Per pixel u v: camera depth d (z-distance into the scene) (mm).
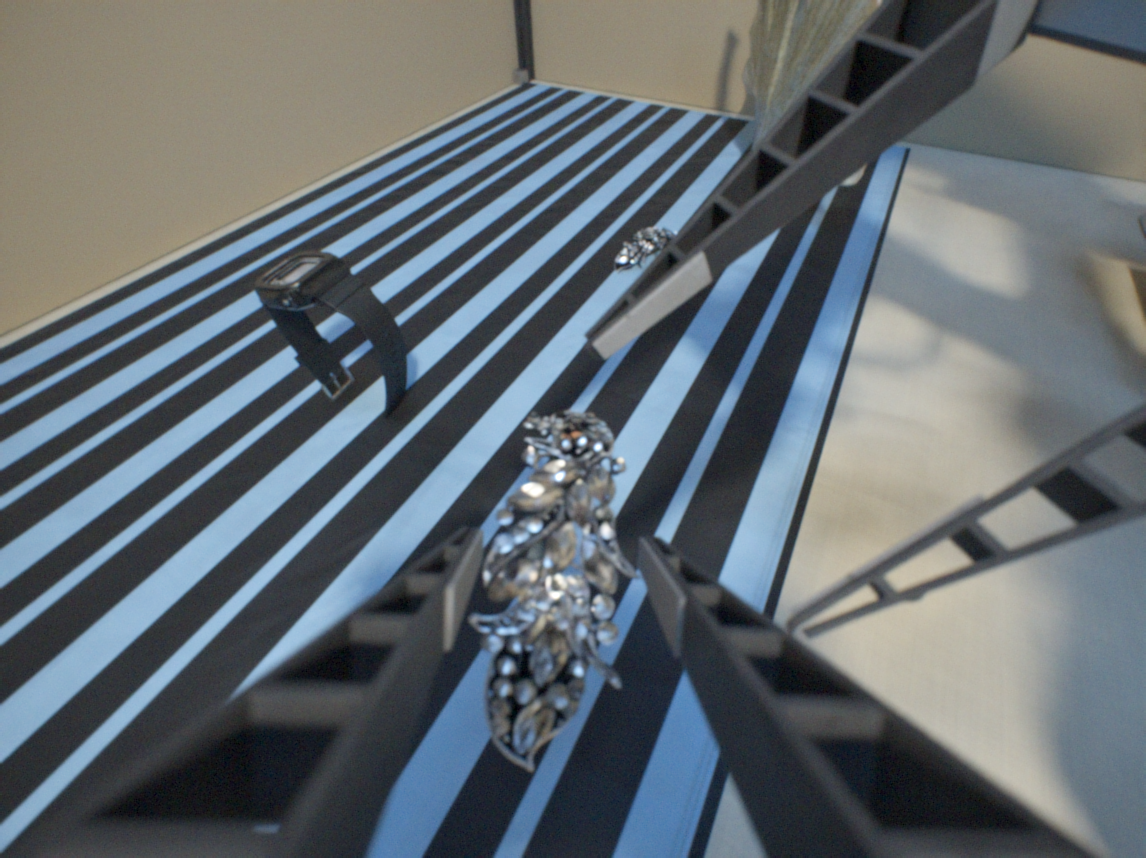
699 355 339
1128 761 188
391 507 263
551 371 330
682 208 478
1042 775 185
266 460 284
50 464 284
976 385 319
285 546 249
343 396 317
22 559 245
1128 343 344
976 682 206
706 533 251
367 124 555
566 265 414
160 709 202
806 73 414
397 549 247
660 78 667
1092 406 306
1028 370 327
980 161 544
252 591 234
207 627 223
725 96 643
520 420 302
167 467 281
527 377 327
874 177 519
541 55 726
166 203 418
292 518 259
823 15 385
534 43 719
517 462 281
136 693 206
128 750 192
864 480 272
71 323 370
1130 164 503
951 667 210
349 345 350
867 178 517
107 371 335
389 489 270
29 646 218
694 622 69
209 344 352
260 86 446
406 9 542
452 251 431
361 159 565
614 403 311
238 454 287
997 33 97
